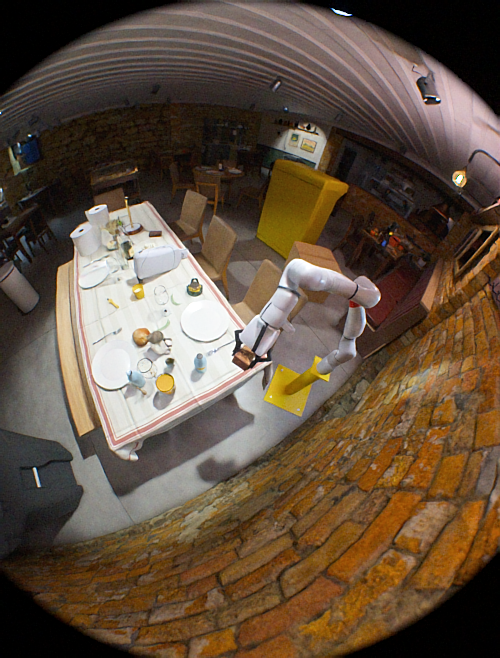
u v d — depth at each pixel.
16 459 0.463
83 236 1.063
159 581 0.259
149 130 3.579
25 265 2.004
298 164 1.818
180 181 3.016
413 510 0.176
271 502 0.626
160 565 0.359
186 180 3.053
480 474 0.103
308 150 4.448
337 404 1.375
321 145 3.996
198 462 1.271
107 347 0.860
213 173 2.588
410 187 4.505
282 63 0.697
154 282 1.138
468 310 0.723
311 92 1.423
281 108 3.378
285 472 0.838
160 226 1.490
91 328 0.910
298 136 4.315
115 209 1.983
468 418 0.227
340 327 2.116
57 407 1.217
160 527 0.780
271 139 5.166
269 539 0.375
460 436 0.216
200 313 1.056
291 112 3.622
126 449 0.707
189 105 3.325
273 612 0.102
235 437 1.415
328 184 1.590
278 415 1.553
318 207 1.861
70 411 1.239
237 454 1.346
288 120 4.088
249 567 0.271
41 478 0.602
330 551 0.216
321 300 2.264
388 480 0.314
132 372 0.707
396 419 0.549
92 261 1.179
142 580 0.256
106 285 1.078
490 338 0.386
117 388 0.784
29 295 1.520
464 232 2.107
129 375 0.689
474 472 0.118
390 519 0.198
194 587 0.222
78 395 0.964
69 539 0.602
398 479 0.291
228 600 0.164
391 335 1.533
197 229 1.985
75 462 1.030
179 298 1.099
